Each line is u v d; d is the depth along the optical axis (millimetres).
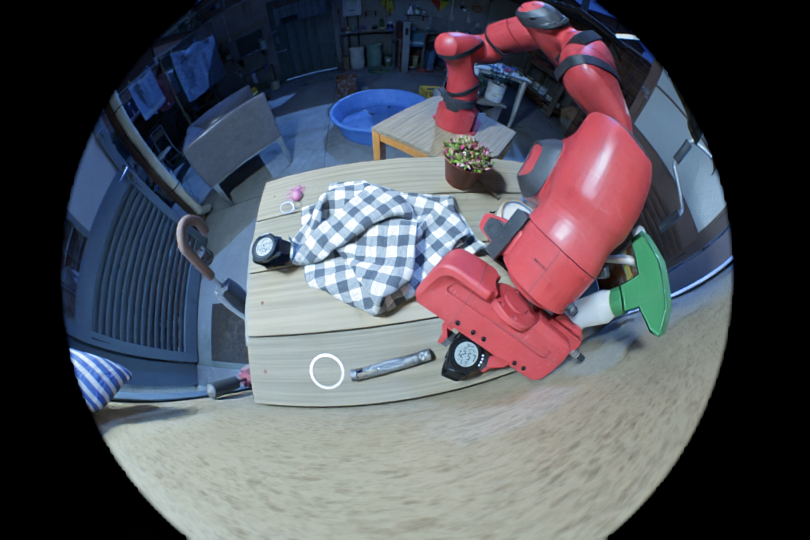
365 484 88
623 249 145
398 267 307
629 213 79
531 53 1870
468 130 627
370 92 1662
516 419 141
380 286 286
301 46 1846
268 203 395
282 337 305
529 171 169
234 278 1157
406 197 356
